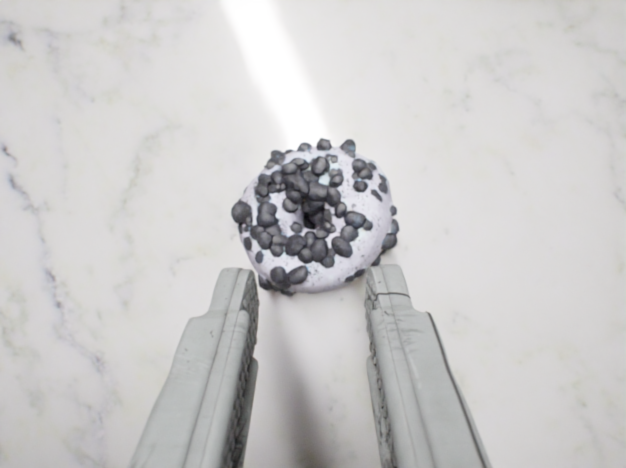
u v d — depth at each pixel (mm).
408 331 90
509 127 188
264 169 172
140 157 200
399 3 192
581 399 185
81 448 200
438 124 190
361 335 191
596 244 185
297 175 162
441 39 191
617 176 185
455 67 190
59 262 202
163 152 199
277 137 195
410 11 192
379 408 97
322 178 164
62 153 202
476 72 189
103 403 199
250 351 112
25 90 204
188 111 198
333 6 194
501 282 187
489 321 188
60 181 202
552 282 186
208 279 197
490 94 189
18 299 203
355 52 193
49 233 202
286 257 163
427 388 77
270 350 194
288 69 195
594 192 185
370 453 190
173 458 66
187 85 198
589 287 185
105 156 201
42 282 202
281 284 164
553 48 187
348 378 192
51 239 202
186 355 86
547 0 188
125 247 199
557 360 185
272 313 194
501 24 189
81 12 202
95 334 200
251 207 165
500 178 188
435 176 190
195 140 198
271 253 163
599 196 185
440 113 190
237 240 196
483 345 188
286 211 166
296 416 193
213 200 197
